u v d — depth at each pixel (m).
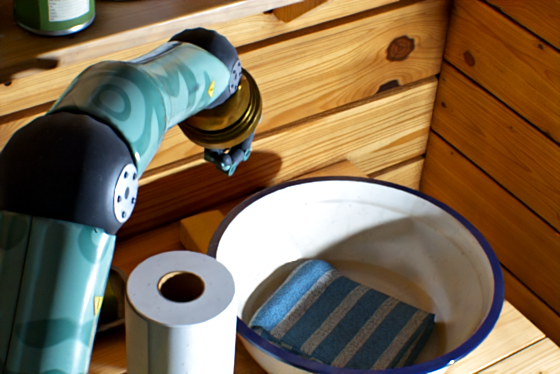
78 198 0.558
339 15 1.434
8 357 0.554
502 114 1.525
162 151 1.391
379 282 1.396
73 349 0.565
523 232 1.563
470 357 1.311
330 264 1.405
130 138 0.598
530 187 1.522
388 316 1.320
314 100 1.496
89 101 0.598
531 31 1.440
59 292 0.559
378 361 1.264
